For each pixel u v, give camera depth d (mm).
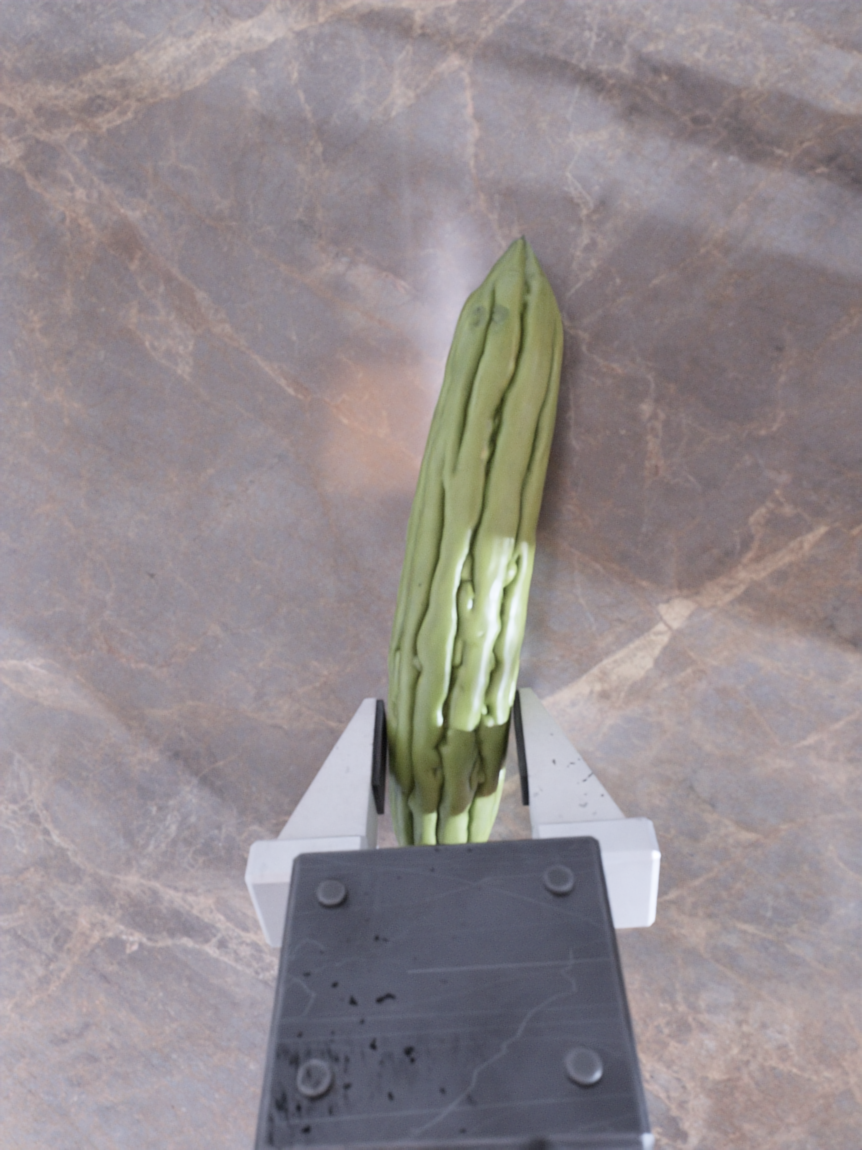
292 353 290
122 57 296
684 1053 277
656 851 215
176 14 292
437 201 278
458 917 186
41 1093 324
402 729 256
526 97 271
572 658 278
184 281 296
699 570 269
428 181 278
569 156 270
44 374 308
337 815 235
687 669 271
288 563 294
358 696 292
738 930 272
